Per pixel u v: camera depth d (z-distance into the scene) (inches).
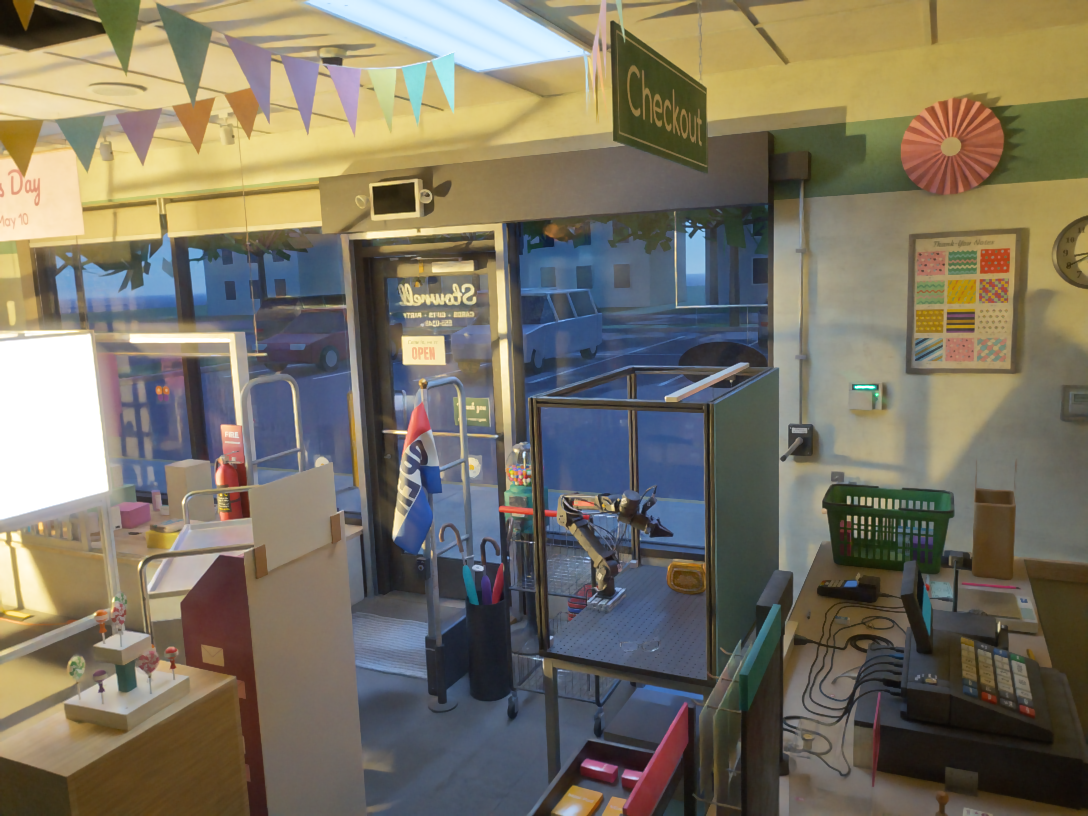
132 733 78.48
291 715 96.76
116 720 79.20
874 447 158.09
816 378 160.59
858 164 152.06
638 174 162.98
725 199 156.88
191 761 84.01
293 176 204.16
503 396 190.05
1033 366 145.36
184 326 232.29
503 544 148.67
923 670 74.28
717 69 157.27
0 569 218.52
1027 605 100.99
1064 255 140.67
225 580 91.73
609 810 67.06
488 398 198.85
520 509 145.29
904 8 123.58
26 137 122.77
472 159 183.70
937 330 150.43
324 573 101.34
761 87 156.95
